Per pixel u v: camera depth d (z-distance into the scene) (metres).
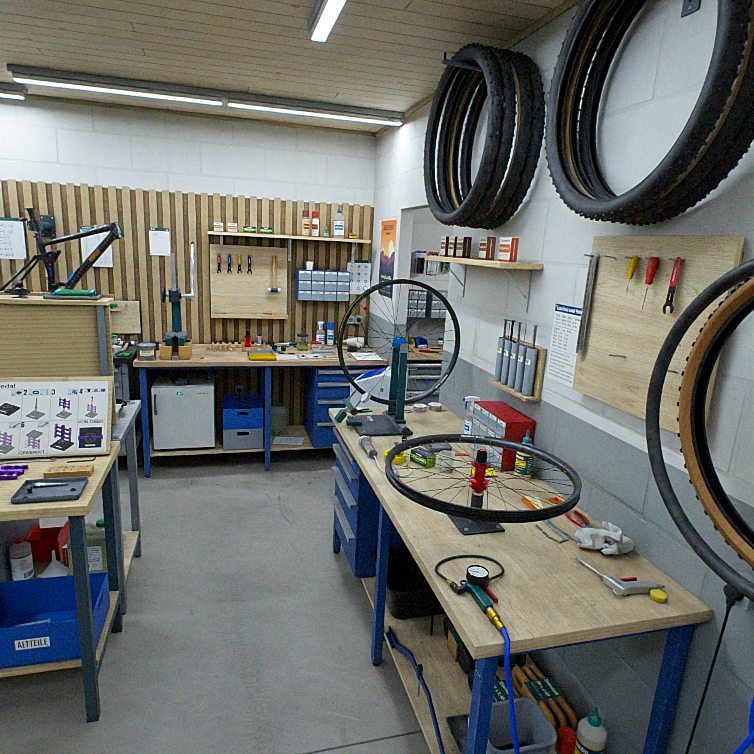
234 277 4.475
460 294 2.997
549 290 2.175
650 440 1.338
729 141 1.277
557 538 1.778
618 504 1.808
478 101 2.614
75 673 2.245
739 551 1.236
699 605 1.470
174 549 3.167
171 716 2.068
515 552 1.682
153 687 2.196
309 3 2.165
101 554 2.562
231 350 4.337
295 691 2.214
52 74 3.249
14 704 2.084
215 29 2.489
